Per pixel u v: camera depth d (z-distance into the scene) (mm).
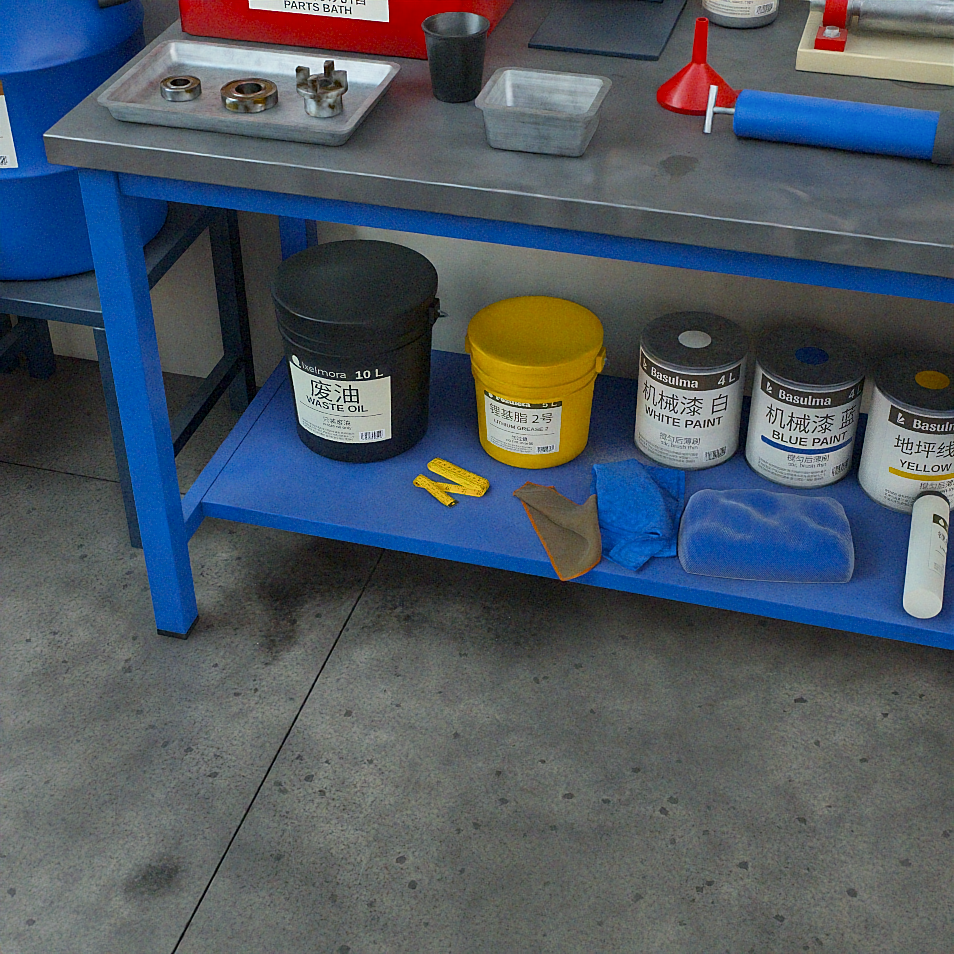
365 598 2550
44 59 2254
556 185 1838
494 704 2357
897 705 2348
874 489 2438
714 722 2324
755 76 2085
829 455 2442
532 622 2500
